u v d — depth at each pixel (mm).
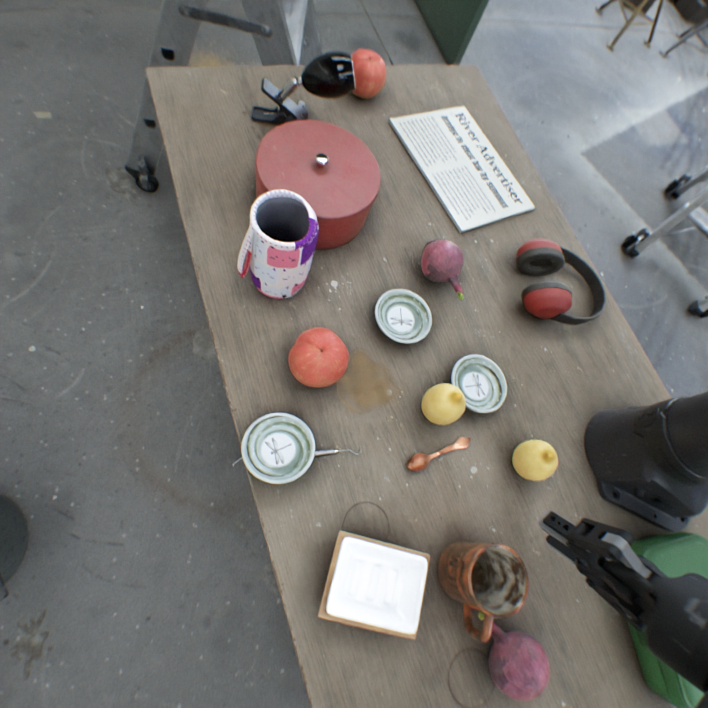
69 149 1490
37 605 1017
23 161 1432
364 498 576
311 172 645
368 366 648
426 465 608
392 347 670
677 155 2413
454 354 693
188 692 1026
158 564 1109
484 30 2400
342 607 486
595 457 669
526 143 2112
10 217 1350
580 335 772
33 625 1000
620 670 572
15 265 1300
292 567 525
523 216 849
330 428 600
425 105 902
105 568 1078
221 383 1322
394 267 727
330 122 816
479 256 782
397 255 738
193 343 1346
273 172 629
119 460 1176
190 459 1222
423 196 803
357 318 674
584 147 2219
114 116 1586
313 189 634
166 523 1148
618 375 760
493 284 766
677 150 2433
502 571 538
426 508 591
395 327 675
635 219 2103
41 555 1055
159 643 1048
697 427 525
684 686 515
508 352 720
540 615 574
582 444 689
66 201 1417
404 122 854
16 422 1148
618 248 1992
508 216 830
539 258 740
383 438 613
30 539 1062
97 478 1147
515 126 2141
